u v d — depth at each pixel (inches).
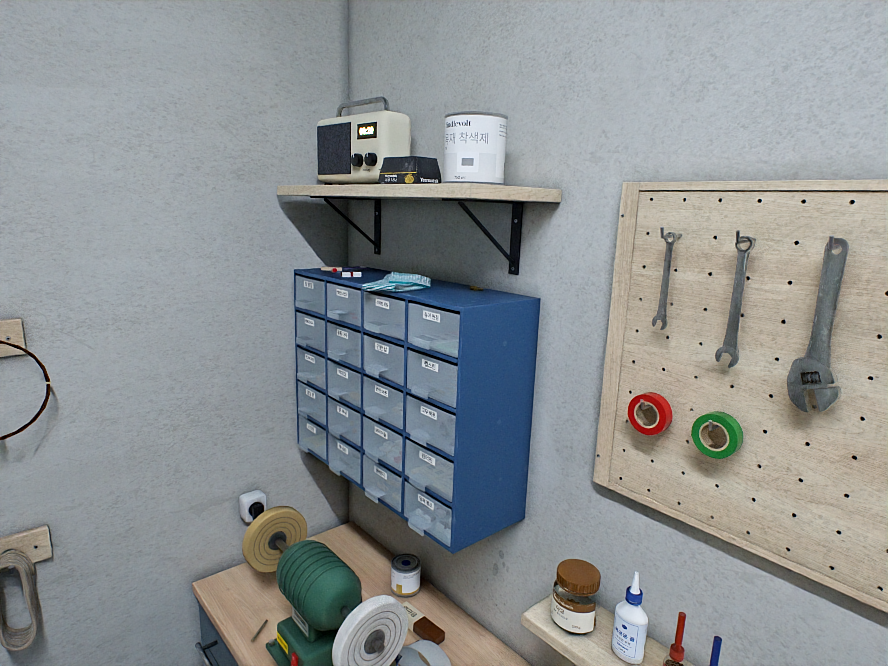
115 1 42.92
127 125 44.92
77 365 45.72
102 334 46.49
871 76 25.32
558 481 41.85
